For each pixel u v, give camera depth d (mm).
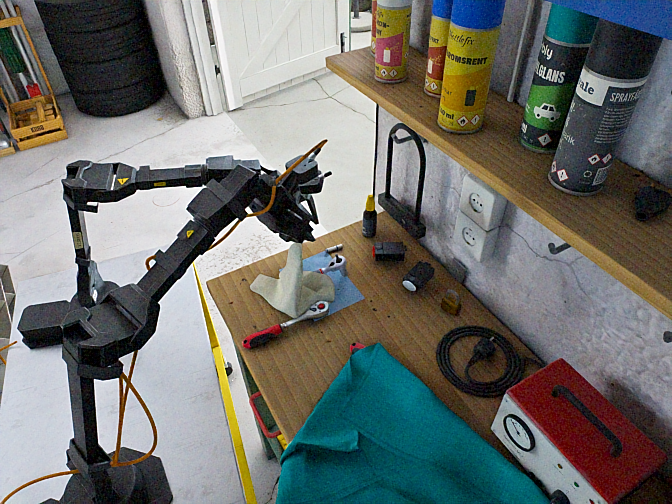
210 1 2959
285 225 866
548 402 753
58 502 876
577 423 727
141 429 1032
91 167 987
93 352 689
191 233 761
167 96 3694
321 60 3735
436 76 780
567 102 623
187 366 1142
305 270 1155
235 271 1160
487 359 964
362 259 1176
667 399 735
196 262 2390
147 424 1040
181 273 755
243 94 3453
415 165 1118
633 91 513
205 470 966
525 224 872
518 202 620
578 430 719
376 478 800
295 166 803
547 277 872
